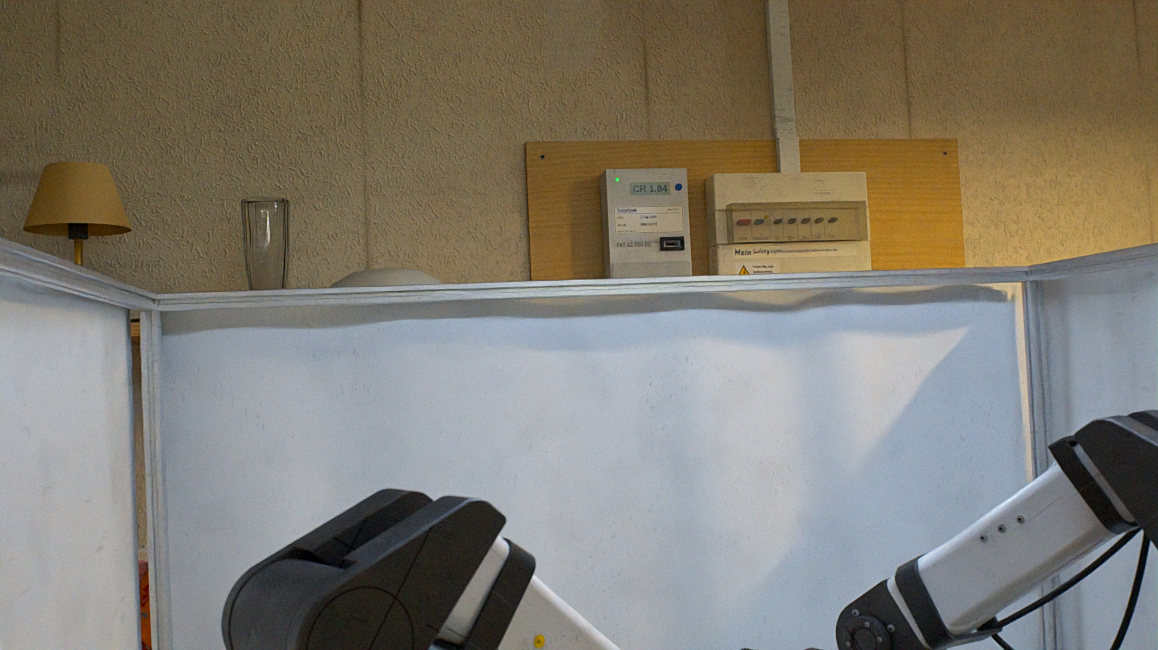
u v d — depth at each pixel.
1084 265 1.307
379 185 2.049
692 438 1.366
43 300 0.947
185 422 1.279
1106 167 2.295
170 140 1.992
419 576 0.516
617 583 1.349
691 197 2.128
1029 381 1.426
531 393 1.339
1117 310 1.303
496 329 1.334
